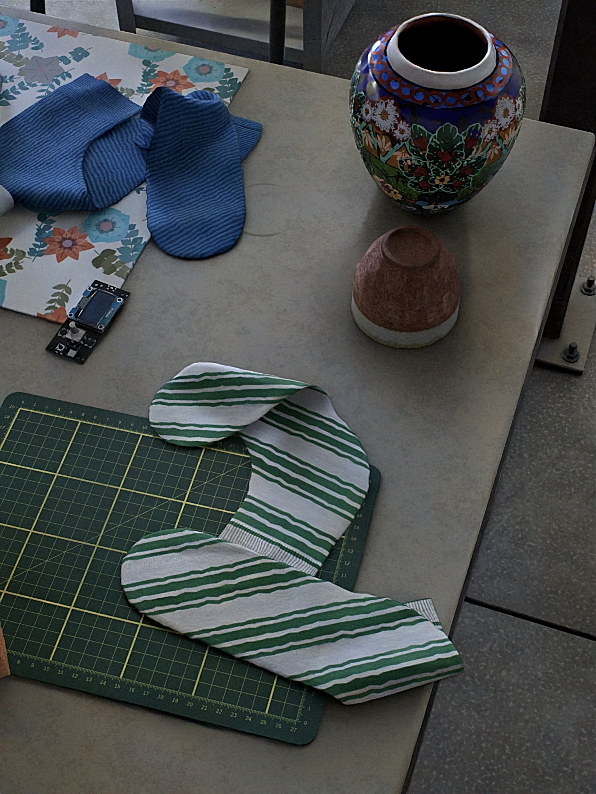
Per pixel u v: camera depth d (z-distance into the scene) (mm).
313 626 795
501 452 890
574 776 1483
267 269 1000
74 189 1031
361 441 893
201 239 1016
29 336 959
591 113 1537
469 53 1005
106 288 981
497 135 929
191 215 1029
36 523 850
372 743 752
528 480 1748
